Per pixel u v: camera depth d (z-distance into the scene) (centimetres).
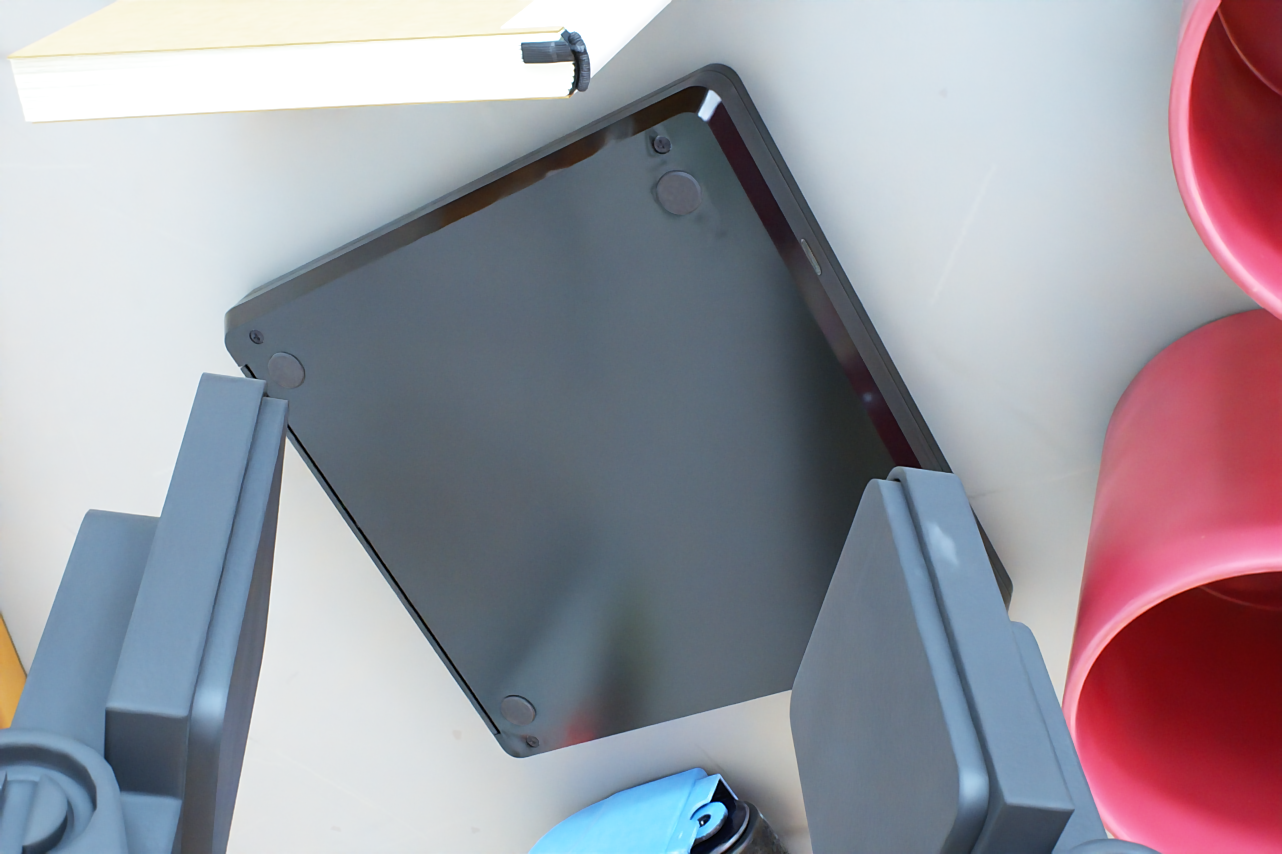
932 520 13.4
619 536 40.8
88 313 45.5
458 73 22.2
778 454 38.0
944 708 11.8
